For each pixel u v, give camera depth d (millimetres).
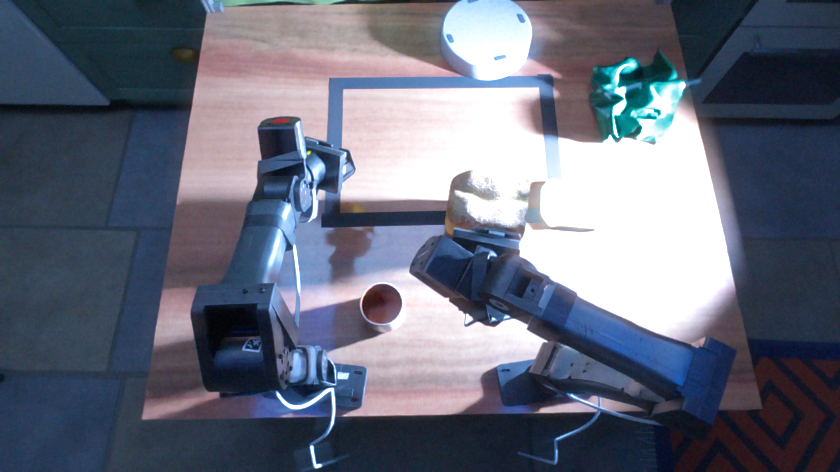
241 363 575
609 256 1041
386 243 1055
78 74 1739
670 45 1218
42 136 1985
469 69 1166
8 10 1470
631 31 1232
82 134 1987
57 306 1758
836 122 1979
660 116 1147
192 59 1641
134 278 1789
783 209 1858
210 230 1067
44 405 1648
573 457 1584
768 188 1887
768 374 1658
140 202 1888
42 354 1703
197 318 553
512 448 1594
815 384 1647
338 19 1252
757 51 1476
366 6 1264
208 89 1186
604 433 1607
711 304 1006
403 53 1216
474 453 1590
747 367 965
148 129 1992
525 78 1189
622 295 1014
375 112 1161
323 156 870
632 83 1137
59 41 1610
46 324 1737
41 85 1798
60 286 1781
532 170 1109
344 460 1587
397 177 1105
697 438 602
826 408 1621
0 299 1768
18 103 1904
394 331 993
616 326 572
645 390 634
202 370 573
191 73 1758
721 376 539
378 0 1266
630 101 1156
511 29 1176
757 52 1477
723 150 1941
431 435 1609
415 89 1181
